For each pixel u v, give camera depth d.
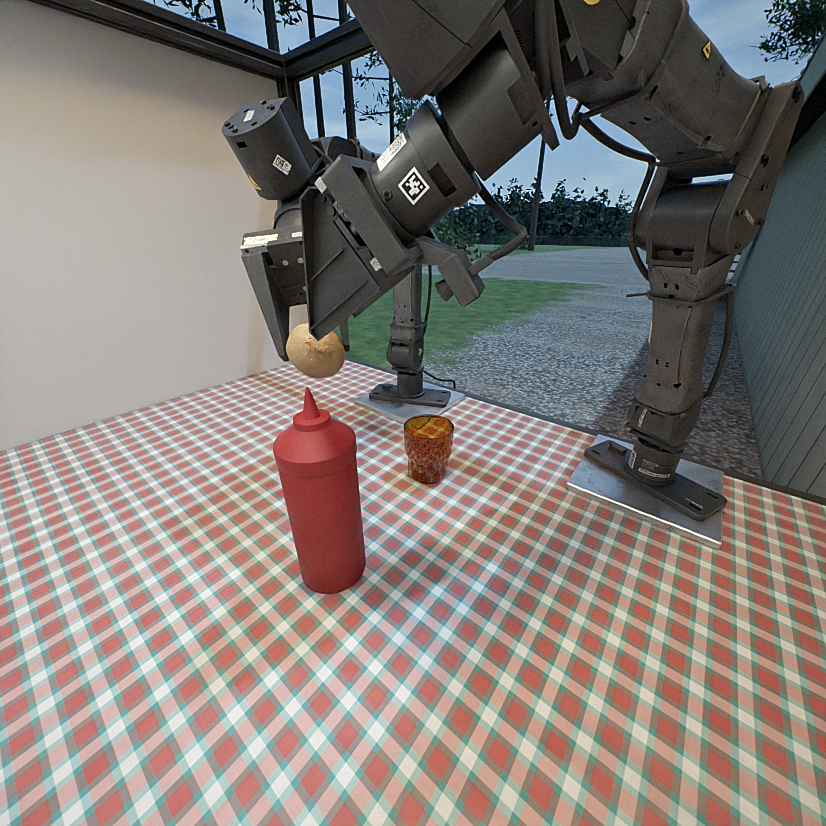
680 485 0.528
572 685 0.316
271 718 0.296
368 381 0.958
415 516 0.504
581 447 0.663
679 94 0.247
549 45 0.184
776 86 0.281
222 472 0.598
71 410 0.720
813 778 0.262
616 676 0.323
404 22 0.165
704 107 0.261
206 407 0.820
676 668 0.328
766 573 0.418
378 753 0.276
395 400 0.810
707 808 0.249
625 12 0.208
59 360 0.685
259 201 0.885
